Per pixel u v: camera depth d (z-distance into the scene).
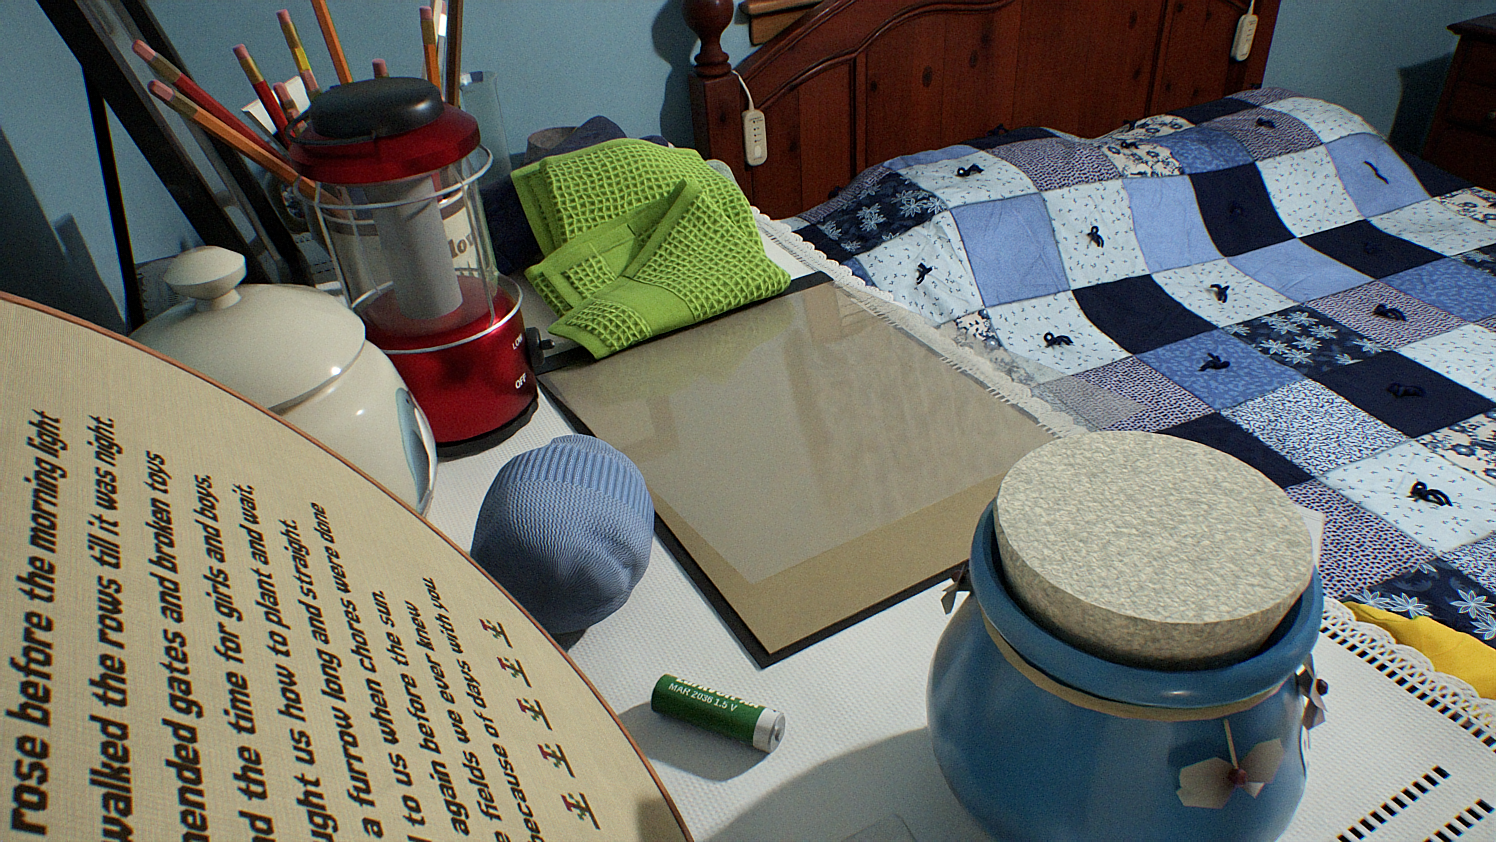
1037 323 1.775
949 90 2.187
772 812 0.344
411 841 0.194
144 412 0.253
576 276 0.632
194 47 1.559
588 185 0.655
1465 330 1.726
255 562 0.235
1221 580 0.251
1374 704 0.367
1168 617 0.242
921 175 1.889
